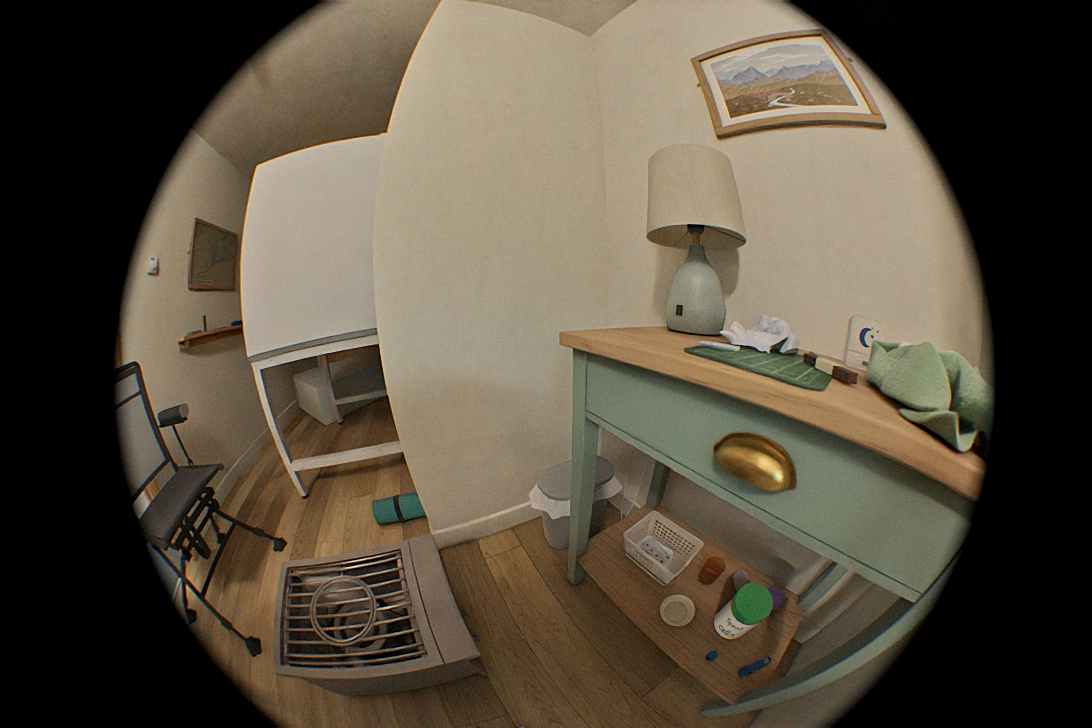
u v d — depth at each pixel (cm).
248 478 71.8
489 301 66.2
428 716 16.2
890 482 5.8
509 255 65.3
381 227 45.5
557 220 69.2
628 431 35.7
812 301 31.0
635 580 49.5
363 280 79.4
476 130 47.4
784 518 15.5
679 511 70.5
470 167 51.3
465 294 62.3
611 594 46.4
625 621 49.9
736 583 39.3
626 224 71.1
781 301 37.5
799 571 30.9
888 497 5.6
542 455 89.8
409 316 56.1
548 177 63.2
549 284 74.1
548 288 74.3
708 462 24.2
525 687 30.8
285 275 57.5
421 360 60.6
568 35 39.0
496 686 30.2
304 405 168.0
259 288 50.5
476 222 57.8
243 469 74.7
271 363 62.7
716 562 49.0
